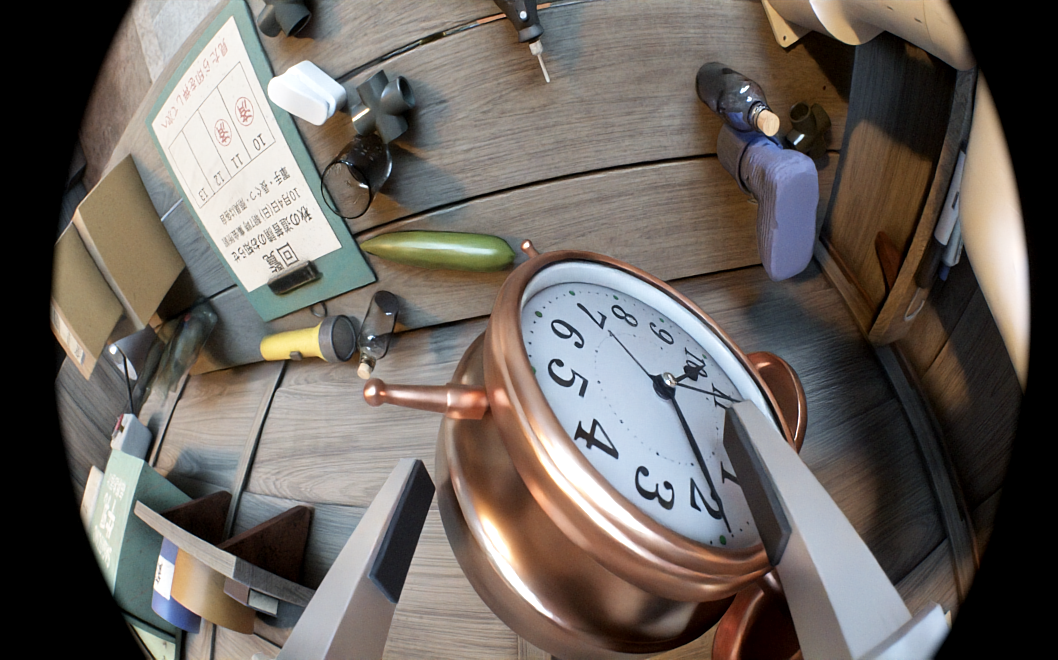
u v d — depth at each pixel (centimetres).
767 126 19.1
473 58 24.9
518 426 6.0
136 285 24.3
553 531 5.9
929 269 17.7
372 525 6.5
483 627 23.8
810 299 36.7
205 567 17.7
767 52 23.4
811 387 30.3
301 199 30.7
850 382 29.0
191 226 30.6
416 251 33.3
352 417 40.2
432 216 34.5
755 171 24.5
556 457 5.5
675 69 25.6
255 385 48.7
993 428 11.5
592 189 33.4
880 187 28.4
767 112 18.9
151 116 19.2
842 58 21.9
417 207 33.7
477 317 47.2
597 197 34.0
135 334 42.1
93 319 17.2
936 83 14.1
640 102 27.8
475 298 42.0
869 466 22.7
